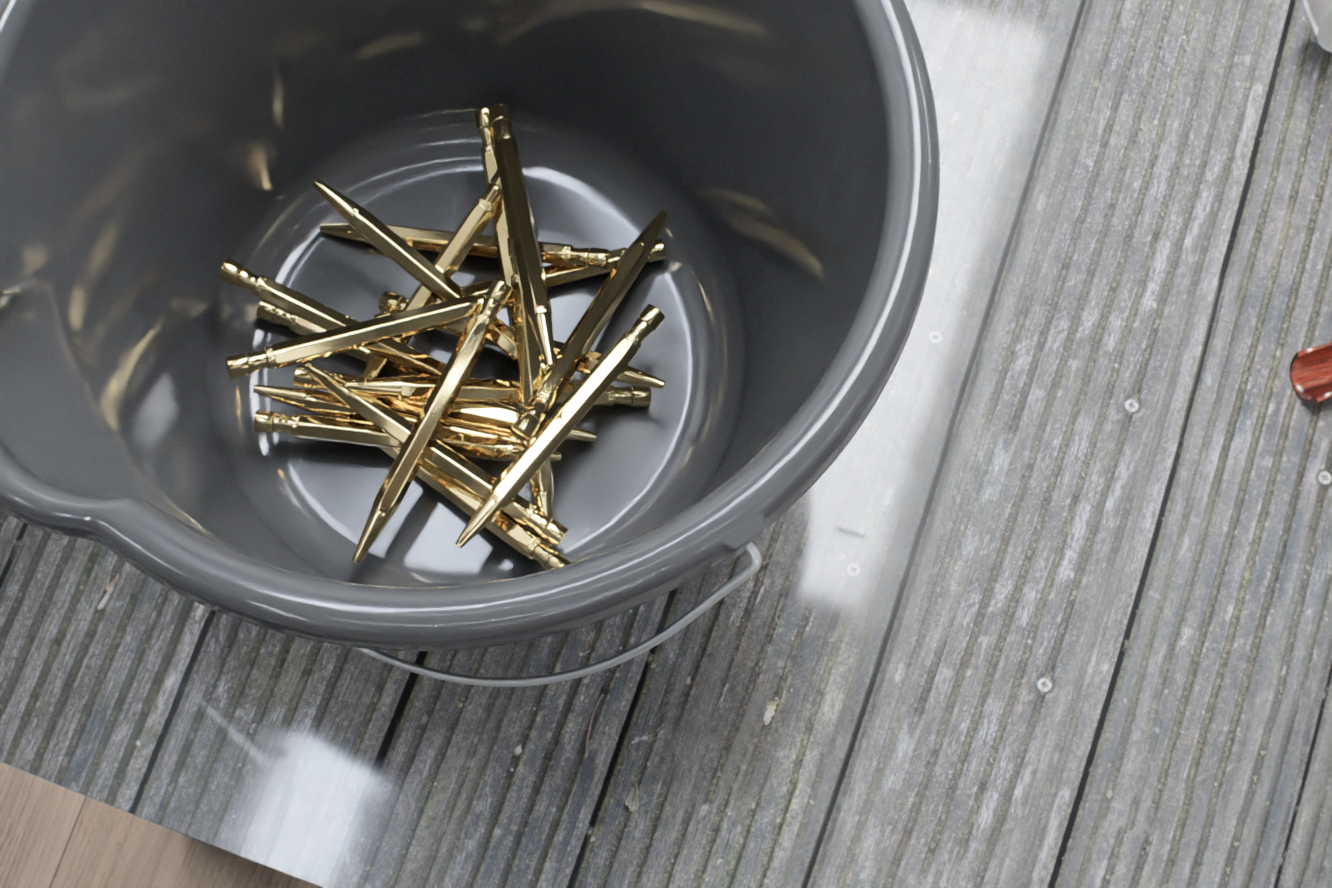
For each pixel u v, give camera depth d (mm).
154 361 783
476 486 824
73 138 710
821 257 731
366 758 823
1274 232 901
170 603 841
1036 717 832
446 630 595
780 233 790
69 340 688
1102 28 932
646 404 859
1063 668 838
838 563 851
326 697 830
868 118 672
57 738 823
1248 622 845
